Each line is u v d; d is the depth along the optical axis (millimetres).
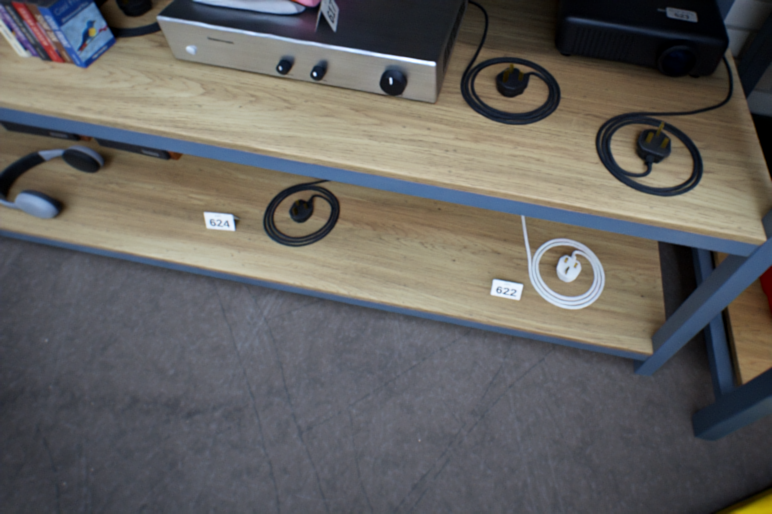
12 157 1144
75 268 1099
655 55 821
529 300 1016
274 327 1050
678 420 995
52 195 1086
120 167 1151
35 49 736
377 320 1079
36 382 942
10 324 1008
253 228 1073
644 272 1083
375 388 986
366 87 743
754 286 1052
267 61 737
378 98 759
